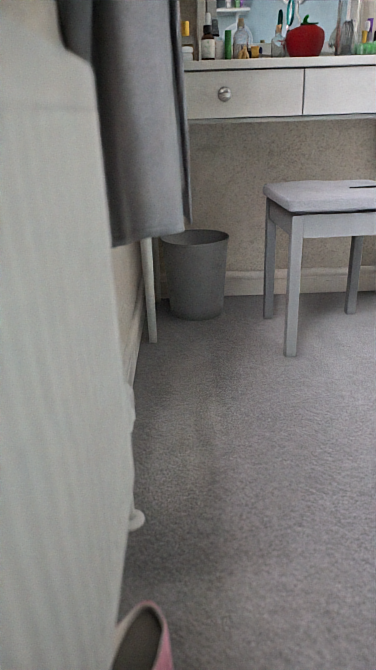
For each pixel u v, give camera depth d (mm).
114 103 736
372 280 1867
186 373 1322
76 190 414
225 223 1781
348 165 1709
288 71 1205
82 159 455
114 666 611
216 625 666
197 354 1425
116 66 701
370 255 1845
